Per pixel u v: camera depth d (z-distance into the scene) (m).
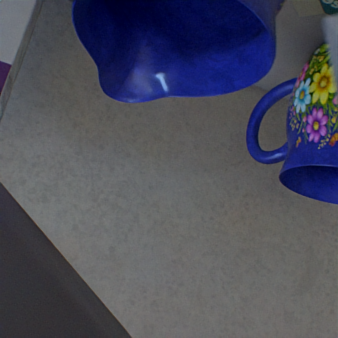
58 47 0.432
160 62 0.266
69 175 0.417
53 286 0.063
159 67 0.266
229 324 0.454
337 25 0.065
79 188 0.418
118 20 0.250
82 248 0.411
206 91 0.257
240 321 0.459
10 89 0.333
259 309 0.469
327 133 0.328
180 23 0.276
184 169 0.462
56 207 0.408
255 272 0.474
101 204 0.424
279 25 0.383
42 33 0.428
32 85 0.417
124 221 0.430
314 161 0.323
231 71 0.250
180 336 0.433
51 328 0.058
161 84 0.266
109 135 0.437
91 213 0.419
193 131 0.473
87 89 0.436
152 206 0.443
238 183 0.483
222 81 0.253
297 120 0.350
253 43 0.241
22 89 0.413
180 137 0.466
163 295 0.433
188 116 0.473
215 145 0.480
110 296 0.414
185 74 0.262
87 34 0.234
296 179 0.392
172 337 0.430
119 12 0.253
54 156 0.414
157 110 0.461
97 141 0.432
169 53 0.265
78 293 0.076
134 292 0.423
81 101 0.432
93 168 0.426
